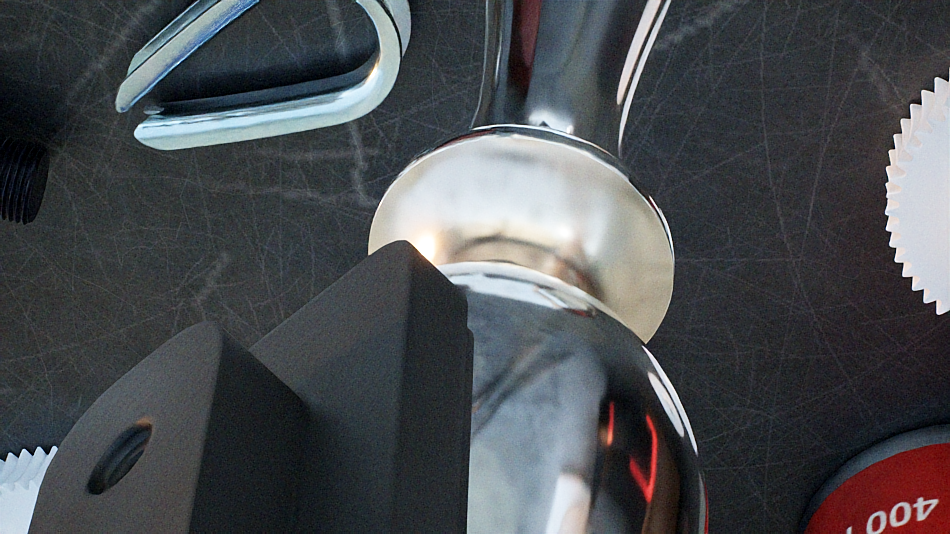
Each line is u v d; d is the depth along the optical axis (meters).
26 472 0.484
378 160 0.438
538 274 0.192
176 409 0.146
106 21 0.429
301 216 0.447
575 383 0.179
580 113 0.223
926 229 0.417
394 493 0.135
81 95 0.438
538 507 0.170
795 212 0.431
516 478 0.171
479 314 0.182
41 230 0.457
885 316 0.441
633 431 0.179
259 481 0.141
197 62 0.431
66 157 0.447
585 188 0.210
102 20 0.429
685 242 0.438
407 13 0.417
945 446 0.448
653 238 0.212
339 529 0.137
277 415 0.148
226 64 0.430
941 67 0.410
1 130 0.445
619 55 0.235
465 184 0.211
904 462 0.449
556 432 0.175
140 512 0.139
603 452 0.176
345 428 0.145
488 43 0.240
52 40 0.432
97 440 0.152
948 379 0.448
